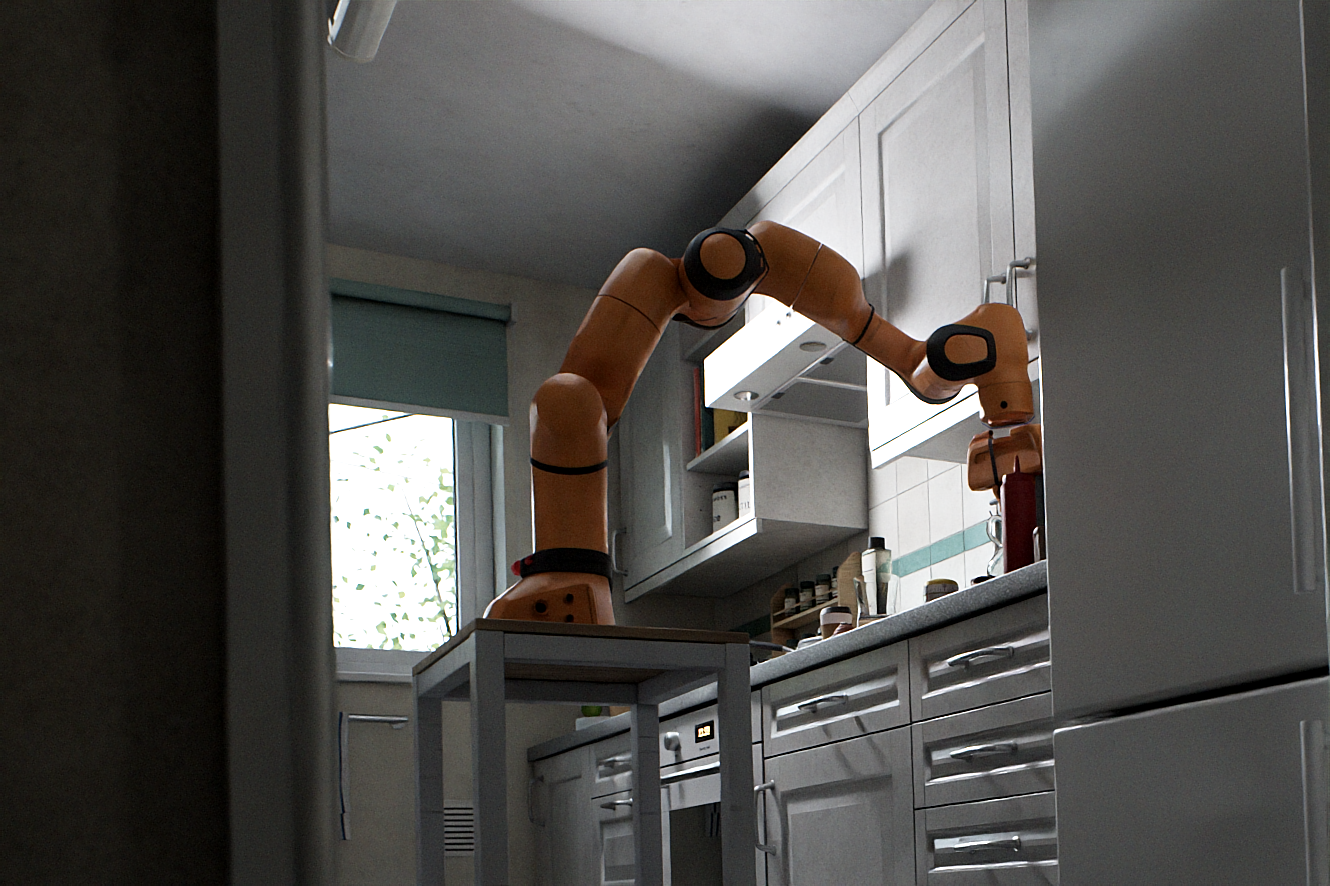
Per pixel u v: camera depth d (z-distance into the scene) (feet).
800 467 12.773
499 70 11.441
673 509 14.070
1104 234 6.627
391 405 14.372
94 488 2.937
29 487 2.884
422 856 7.860
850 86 11.834
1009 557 8.022
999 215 9.390
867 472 13.056
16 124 2.904
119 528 2.955
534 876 14.908
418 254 14.553
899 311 10.465
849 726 9.251
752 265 7.691
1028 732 7.662
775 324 11.223
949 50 9.873
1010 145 9.287
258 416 3.037
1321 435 4.995
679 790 11.603
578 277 15.204
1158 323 6.320
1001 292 9.378
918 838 8.554
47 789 2.873
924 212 10.167
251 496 3.023
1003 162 9.347
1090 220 6.712
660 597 15.694
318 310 3.120
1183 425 6.191
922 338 10.204
